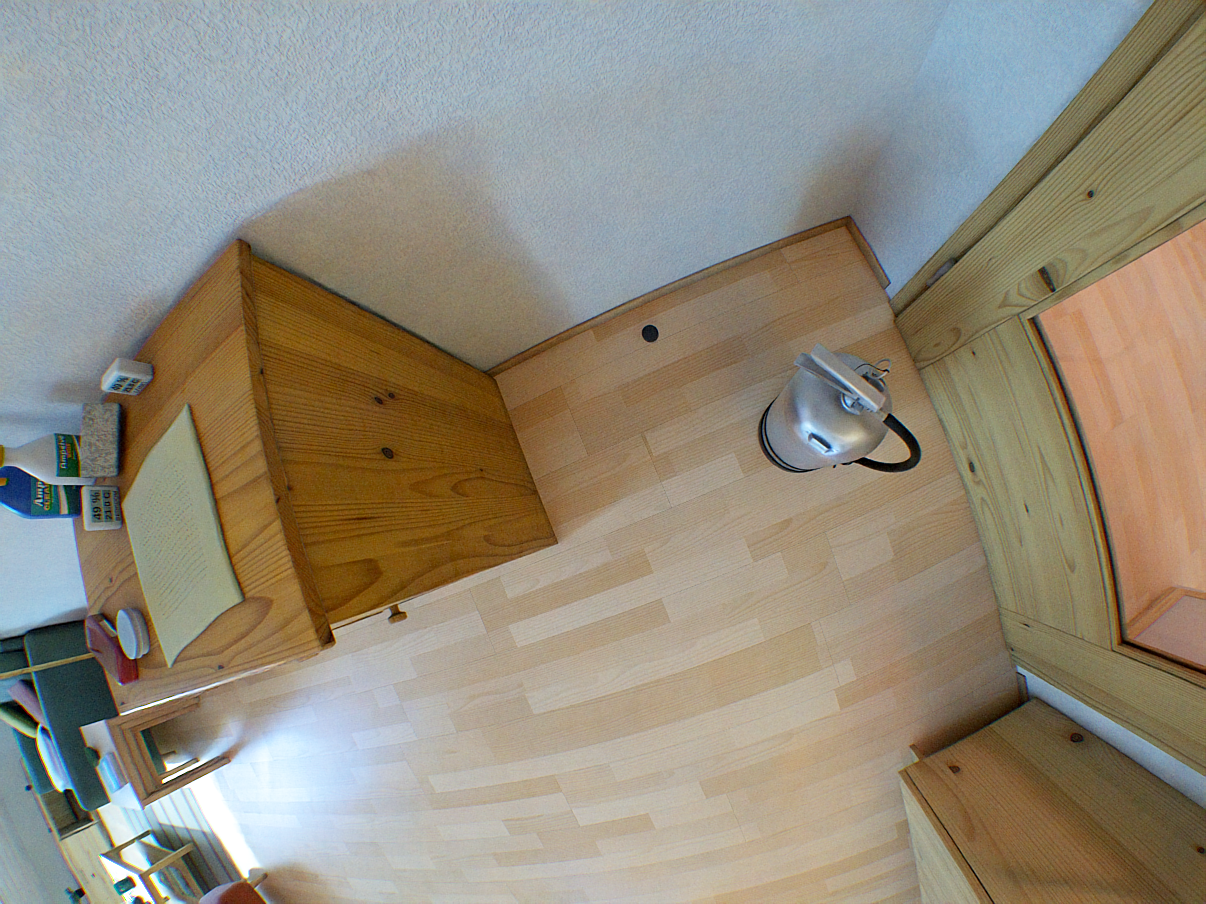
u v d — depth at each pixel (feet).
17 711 4.204
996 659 2.973
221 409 1.257
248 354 1.244
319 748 4.321
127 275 1.124
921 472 3.161
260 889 4.819
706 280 3.512
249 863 4.827
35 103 0.380
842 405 2.000
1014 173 1.382
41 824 5.167
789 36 1.312
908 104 1.805
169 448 1.313
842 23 1.244
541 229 2.241
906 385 3.186
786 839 3.306
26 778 5.391
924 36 1.302
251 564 1.214
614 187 2.101
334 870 4.373
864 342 3.256
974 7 0.977
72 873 5.060
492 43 1.081
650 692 3.577
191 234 1.181
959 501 3.088
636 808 3.585
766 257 3.412
